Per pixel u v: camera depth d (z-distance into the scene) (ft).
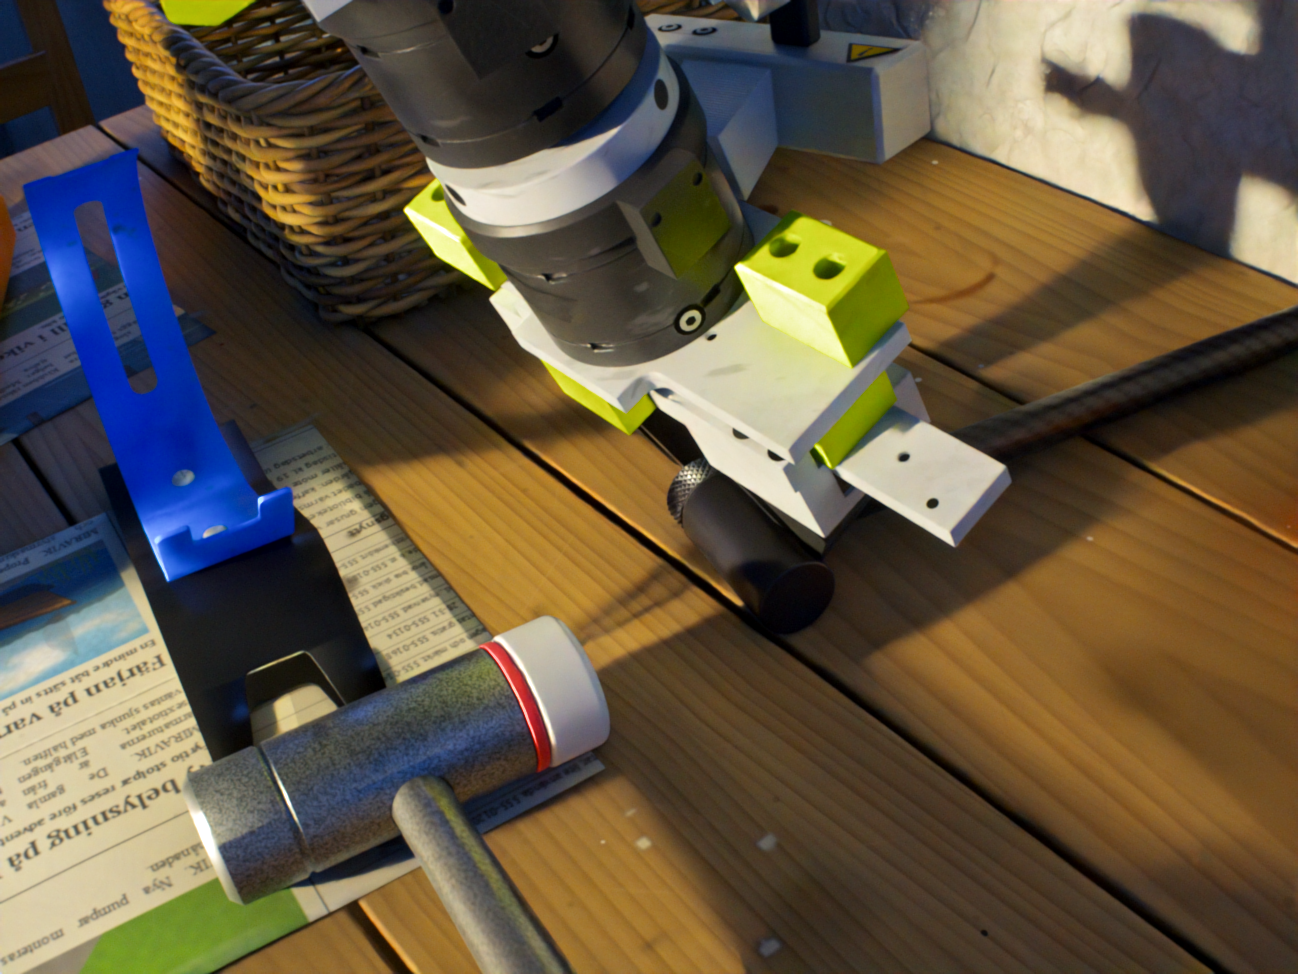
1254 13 1.591
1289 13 1.552
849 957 1.036
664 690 1.272
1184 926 1.022
